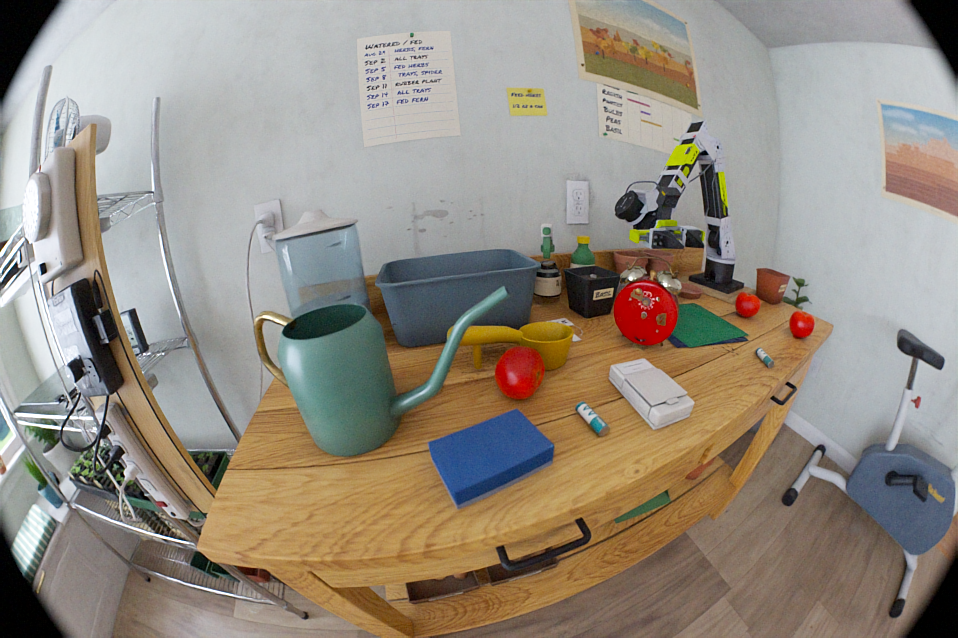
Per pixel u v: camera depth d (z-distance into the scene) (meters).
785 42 0.510
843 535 0.356
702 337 0.450
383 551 0.176
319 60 0.426
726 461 1.006
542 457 0.245
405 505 0.220
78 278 0.121
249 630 0.390
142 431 0.212
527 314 0.522
